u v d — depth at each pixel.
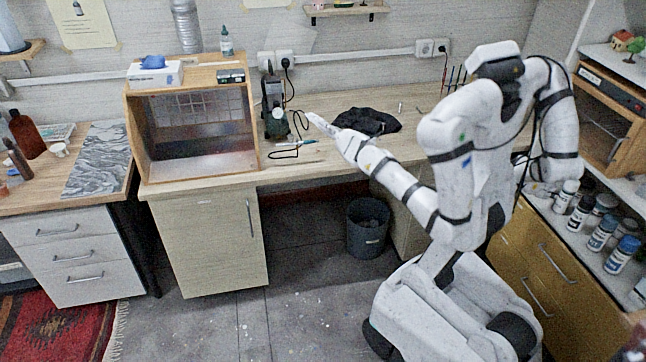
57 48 1.720
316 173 1.602
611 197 1.684
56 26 1.664
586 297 1.507
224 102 1.688
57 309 1.970
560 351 1.685
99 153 1.721
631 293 1.385
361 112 1.904
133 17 1.707
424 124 1.002
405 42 2.042
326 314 1.964
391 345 1.620
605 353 1.454
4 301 2.002
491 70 1.038
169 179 1.540
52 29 1.671
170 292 2.054
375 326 1.642
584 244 1.584
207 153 1.670
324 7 1.794
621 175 1.389
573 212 1.604
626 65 1.298
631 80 1.253
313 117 1.337
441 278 1.601
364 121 1.855
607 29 1.412
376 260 2.220
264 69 1.925
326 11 1.752
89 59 1.775
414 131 1.830
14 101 1.820
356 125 1.862
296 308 1.989
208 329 1.900
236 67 1.556
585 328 1.532
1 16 1.490
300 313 1.968
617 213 1.718
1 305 1.985
